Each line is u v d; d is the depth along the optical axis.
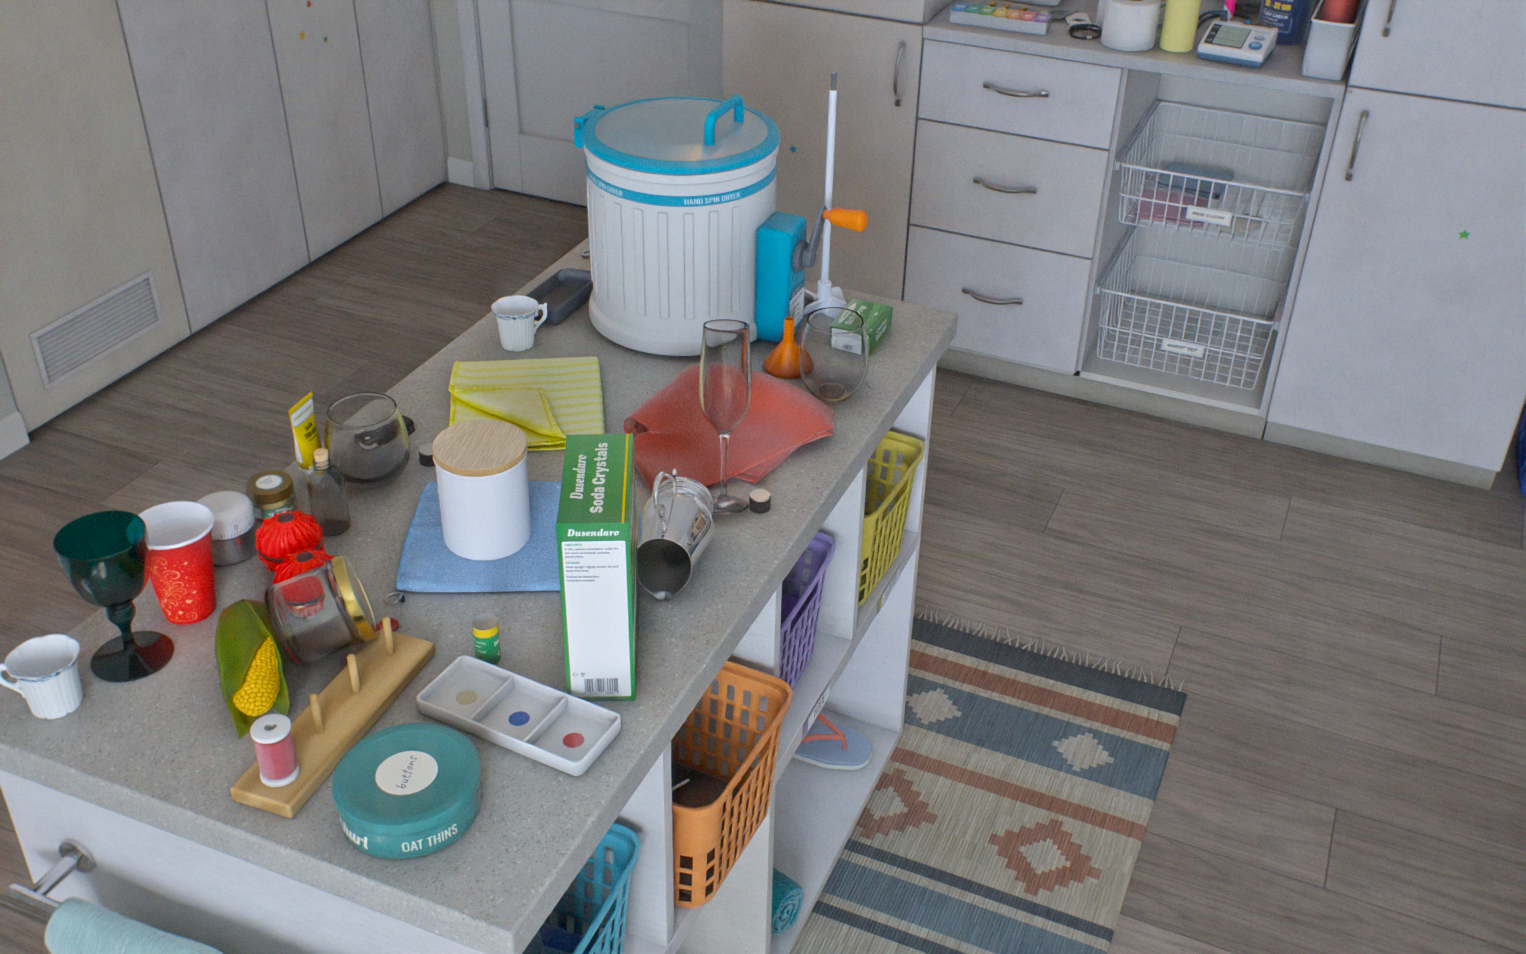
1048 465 3.523
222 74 3.796
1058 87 3.352
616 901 1.554
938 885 2.456
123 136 3.550
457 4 4.480
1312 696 2.874
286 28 3.970
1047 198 3.492
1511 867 2.538
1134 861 2.514
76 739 1.412
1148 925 2.408
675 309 2.004
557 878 1.296
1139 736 2.761
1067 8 3.527
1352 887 2.488
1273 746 2.757
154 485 3.359
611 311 2.052
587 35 4.390
